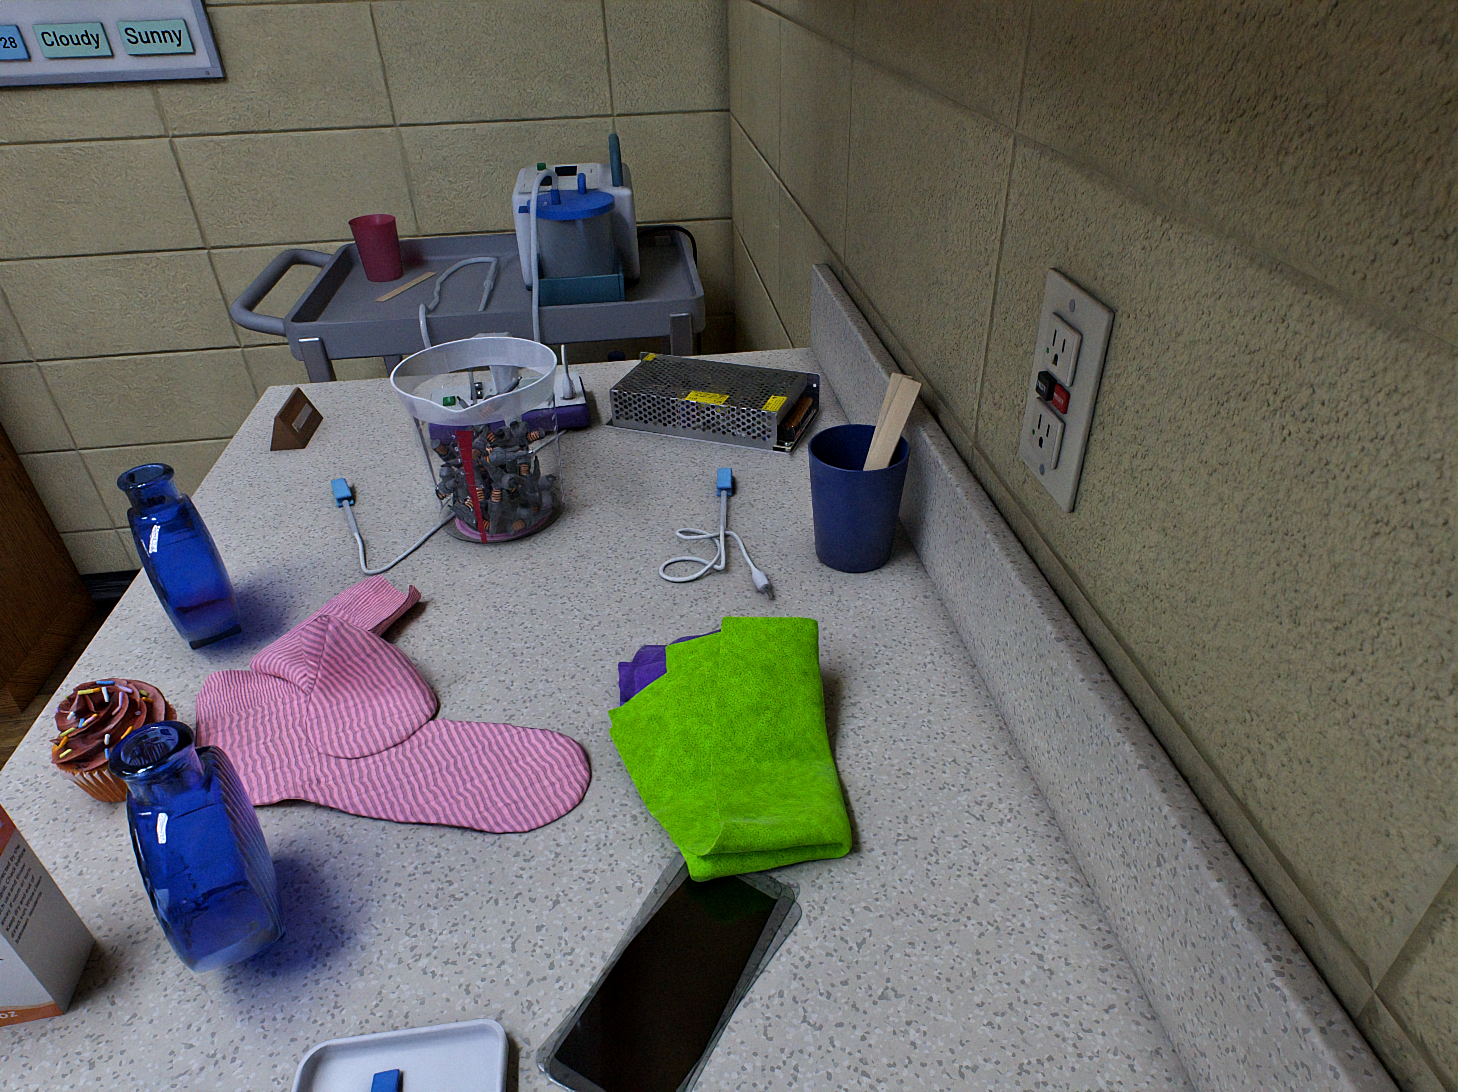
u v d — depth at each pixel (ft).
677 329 4.531
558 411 2.996
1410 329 0.909
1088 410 1.545
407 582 2.373
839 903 1.573
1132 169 1.370
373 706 1.954
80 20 5.177
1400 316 0.919
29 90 5.361
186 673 2.100
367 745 1.864
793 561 2.412
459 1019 1.420
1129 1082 1.322
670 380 3.043
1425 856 0.950
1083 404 1.553
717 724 1.789
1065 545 1.706
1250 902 1.187
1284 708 1.145
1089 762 1.537
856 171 2.935
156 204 5.778
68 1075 1.364
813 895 1.587
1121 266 1.425
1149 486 1.404
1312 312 1.036
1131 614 1.492
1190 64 1.212
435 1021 1.419
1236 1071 1.199
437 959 1.504
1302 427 1.069
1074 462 1.605
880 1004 1.425
